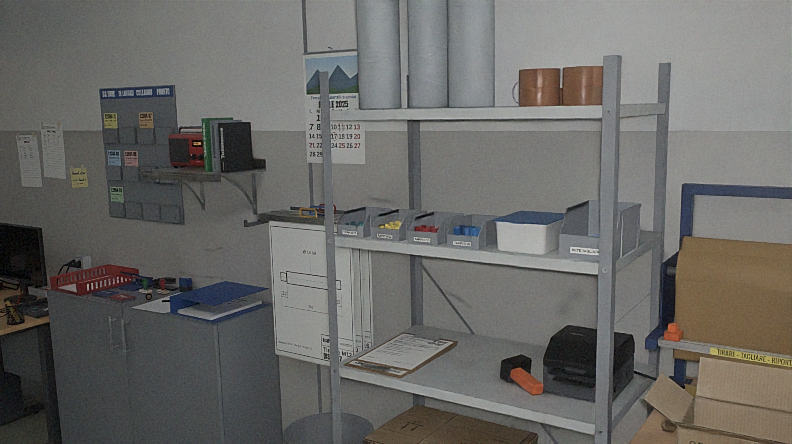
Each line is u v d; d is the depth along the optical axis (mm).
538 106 1930
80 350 3541
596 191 2397
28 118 4156
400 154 2799
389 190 2852
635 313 2385
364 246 2280
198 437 3137
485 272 2670
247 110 3207
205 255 3498
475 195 2646
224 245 3415
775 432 1699
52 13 3886
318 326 2903
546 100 1951
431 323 2834
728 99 2138
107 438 3524
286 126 3096
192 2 3296
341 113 2253
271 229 2967
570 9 2356
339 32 2873
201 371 3062
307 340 2947
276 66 3078
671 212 2275
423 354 2475
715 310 1899
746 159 2135
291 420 3340
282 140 3120
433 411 2736
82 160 3931
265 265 3286
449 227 2138
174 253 3622
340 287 2810
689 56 2180
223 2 3191
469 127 2619
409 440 2502
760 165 2117
